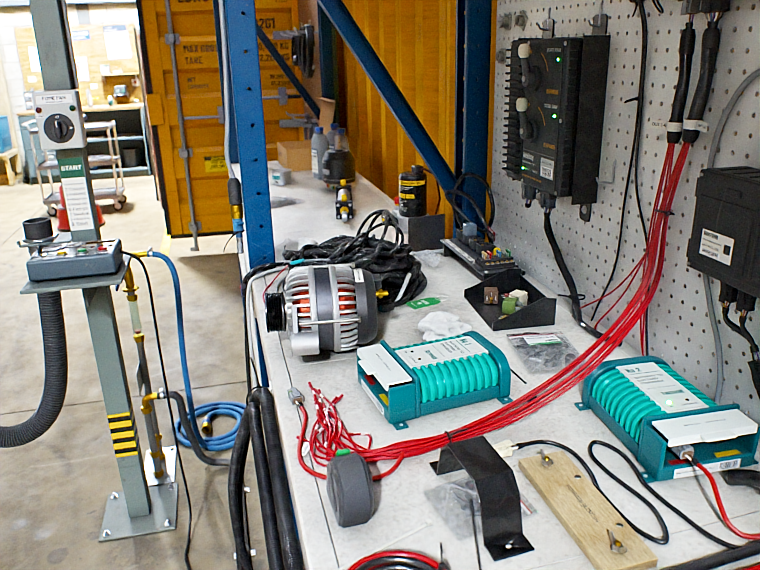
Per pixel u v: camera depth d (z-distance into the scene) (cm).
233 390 296.7
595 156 109.0
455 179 158.8
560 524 66.8
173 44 442.6
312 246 131.9
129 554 198.8
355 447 80.1
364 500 64.7
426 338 108.9
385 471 76.3
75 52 813.5
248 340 144.6
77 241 179.8
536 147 116.6
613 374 85.5
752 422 72.5
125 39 823.1
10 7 780.1
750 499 69.2
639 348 104.4
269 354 106.8
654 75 93.3
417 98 233.5
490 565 61.7
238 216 145.8
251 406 97.7
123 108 796.3
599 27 105.1
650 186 97.2
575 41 102.4
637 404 78.7
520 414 81.0
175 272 222.6
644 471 74.1
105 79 833.3
